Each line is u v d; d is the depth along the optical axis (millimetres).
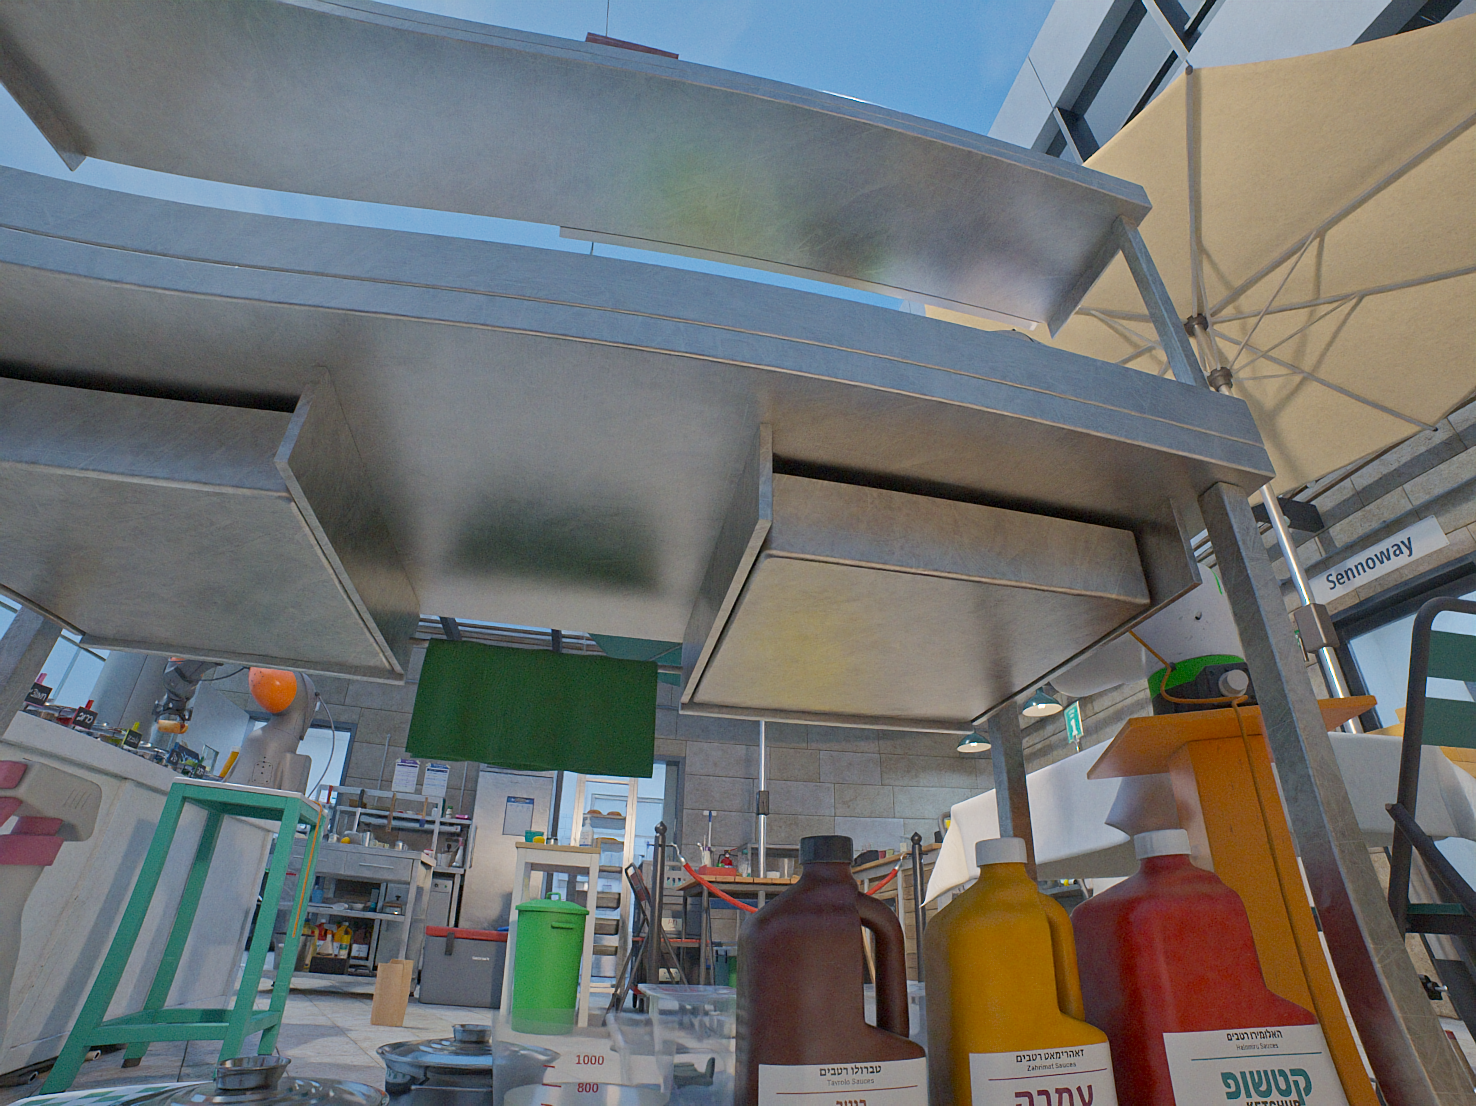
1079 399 672
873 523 703
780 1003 443
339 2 738
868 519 704
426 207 949
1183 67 5920
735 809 6777
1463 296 2007
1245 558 666
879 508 713
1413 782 803
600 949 4149
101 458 558
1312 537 4410
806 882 508
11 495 581
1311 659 4320
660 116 841
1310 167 1677
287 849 1939
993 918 499
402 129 844
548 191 936
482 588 962
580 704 985
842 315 647
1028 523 749
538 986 3022
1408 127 1578
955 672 924
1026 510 774
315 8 723
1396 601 3910
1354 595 4071
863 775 7204
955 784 7365
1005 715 1106
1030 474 716
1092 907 566
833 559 675
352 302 537
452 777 6333
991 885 531
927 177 909
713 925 6240
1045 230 971
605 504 780
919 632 813
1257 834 788
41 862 430
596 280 602
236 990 3614
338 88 794
